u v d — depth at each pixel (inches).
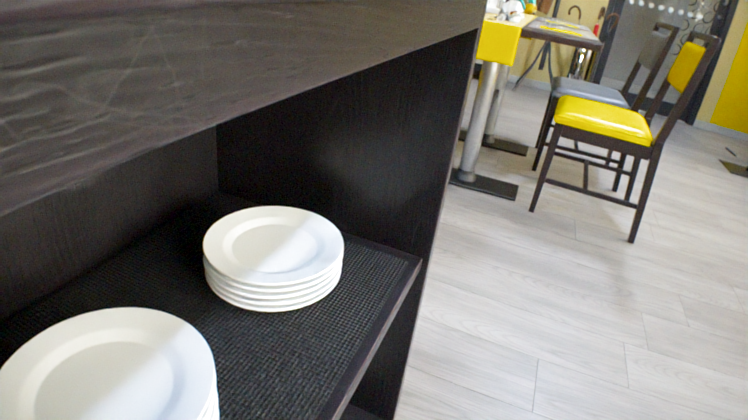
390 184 24.81
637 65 93.65
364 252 25.44
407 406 39.73
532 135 118.54
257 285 19.11
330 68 7.13
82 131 3.35
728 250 74.66
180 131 4.40
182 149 25.49
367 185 25.39
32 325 17.32
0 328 16.95
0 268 16.75
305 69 6.39
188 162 26.28
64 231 19.41
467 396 41.50
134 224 23.52
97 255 21.62
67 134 3.23
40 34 2.80
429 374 43.32
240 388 16.48
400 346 29.38
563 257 65.76
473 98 146.73
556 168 98.73
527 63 175.65
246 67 5.11
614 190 90.64
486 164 95.22
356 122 24.07
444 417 39.15
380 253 25.56
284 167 27.06
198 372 13.53
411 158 23.71
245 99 5.26
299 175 26.88
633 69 94.28
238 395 16.19
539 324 51.84
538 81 176.22
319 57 6.68
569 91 87.08
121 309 15.22
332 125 24.69
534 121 131.45
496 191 81.82
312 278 19.52
